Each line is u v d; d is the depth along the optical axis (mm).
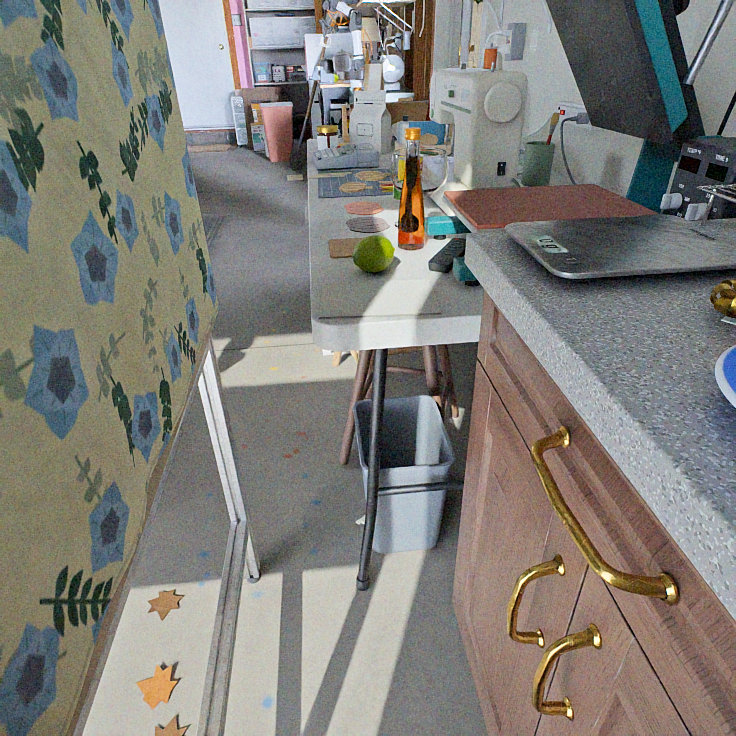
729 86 936
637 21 669
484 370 716
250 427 1717
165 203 634
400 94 3672
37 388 323
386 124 1860
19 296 308
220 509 1411
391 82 3812
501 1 1959
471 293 803
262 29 6188
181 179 701
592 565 359
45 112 366
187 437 1681
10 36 330
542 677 467
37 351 323
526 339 476
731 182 710
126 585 474
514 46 1794
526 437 575
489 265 565
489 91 985
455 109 1118
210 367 894
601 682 444
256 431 1698
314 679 1023
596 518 435
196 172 5466
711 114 982
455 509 1390
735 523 248
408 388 1891
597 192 943
